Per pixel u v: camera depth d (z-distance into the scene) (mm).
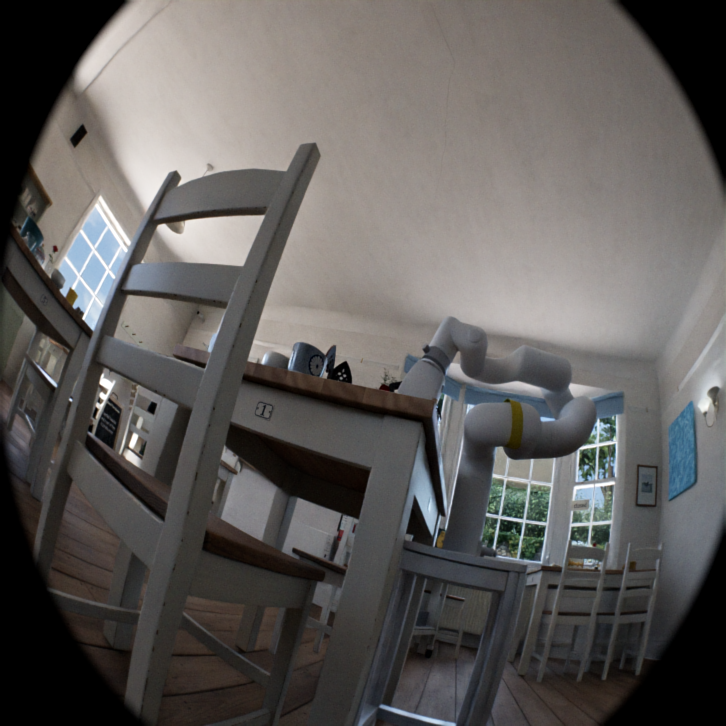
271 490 3765
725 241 1573
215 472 354
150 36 1891
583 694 1194
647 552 1708
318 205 3214
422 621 2170
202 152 2984
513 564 612
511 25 1485
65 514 1055
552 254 2737
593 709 919
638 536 2525
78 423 421
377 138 2490
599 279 2694
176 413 773
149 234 542
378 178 2789
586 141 1856
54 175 2410
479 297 3486
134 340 4213
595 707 938
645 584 1758
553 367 854
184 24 1837
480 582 617
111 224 3609
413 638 2401
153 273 469
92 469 378
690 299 2252
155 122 2724
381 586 514
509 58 1669
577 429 783
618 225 2207
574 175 2102
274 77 2232
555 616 1804
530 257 2863
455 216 2840
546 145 2034
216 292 414
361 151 2625
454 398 4146
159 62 2135
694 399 2200
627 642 1691
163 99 2485
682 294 2279
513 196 2478
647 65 1176
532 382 889
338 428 666
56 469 374
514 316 3508
